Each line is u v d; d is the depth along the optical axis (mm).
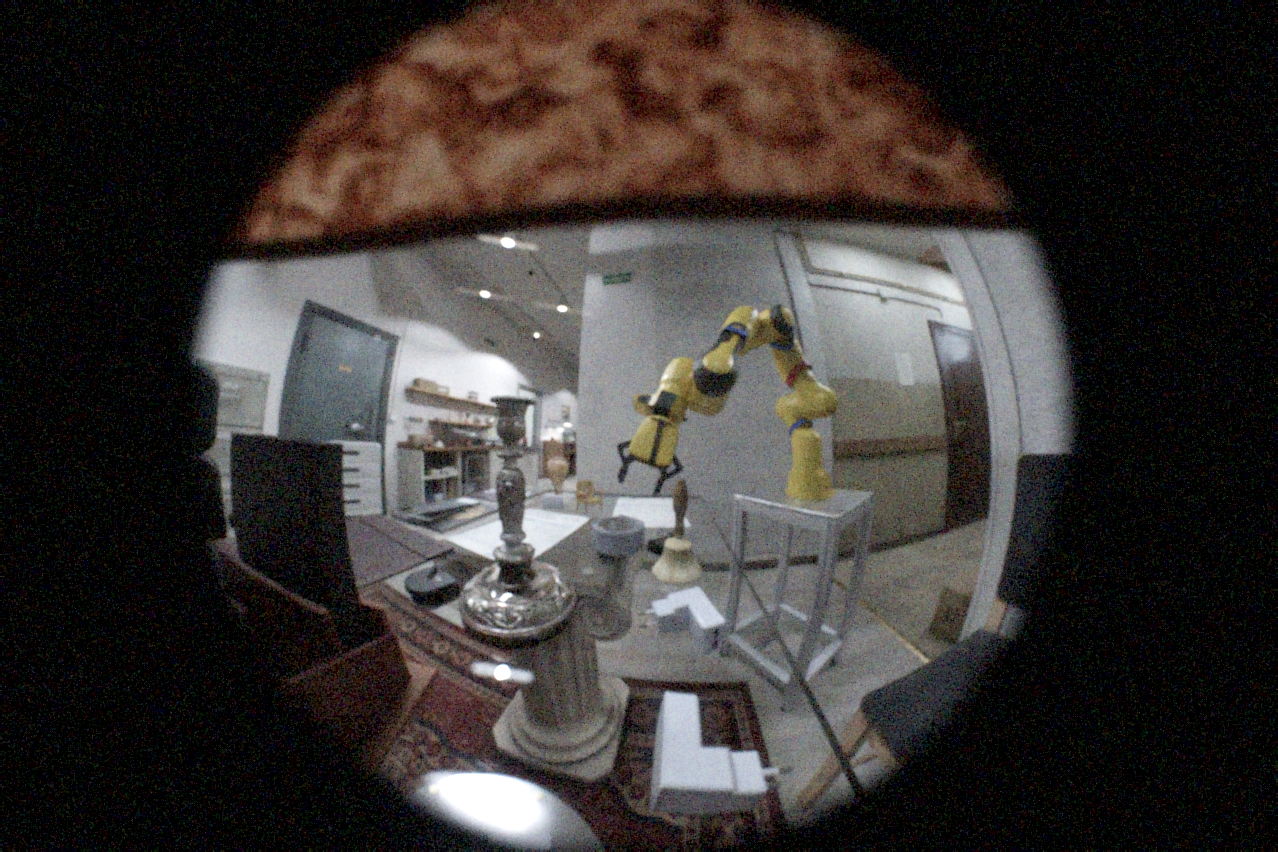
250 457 58
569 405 7308
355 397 1571
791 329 629
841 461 1398
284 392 885
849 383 1436
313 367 1128
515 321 4408
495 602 189
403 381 2150
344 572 81
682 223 1795
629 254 1839
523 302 3768
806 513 547
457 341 2977
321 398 1223
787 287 1587
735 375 462
